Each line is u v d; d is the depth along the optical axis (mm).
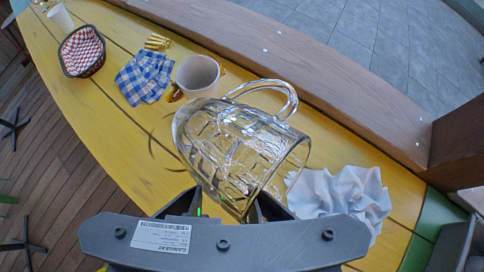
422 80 1517
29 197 1102
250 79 442
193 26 461
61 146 1333
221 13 481
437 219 251
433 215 258
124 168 356
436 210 262
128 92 421
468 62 1658
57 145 1337
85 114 416
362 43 1747
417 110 334
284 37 435
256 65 408
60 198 1128
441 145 259
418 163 280
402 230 261
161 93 430
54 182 1185
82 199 1139
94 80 462
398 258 233
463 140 201
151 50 497
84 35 532
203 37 446
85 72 443
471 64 1641
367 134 336
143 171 354
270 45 423
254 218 97
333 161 348
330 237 51
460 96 1402
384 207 263
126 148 376
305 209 288
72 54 514
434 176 269
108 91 443
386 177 320
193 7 499
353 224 56
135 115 410
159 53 470
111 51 507
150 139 384
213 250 52
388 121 328
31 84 1681
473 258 149
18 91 1650
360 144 359
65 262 886
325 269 62
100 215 60
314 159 353
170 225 60
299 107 406
